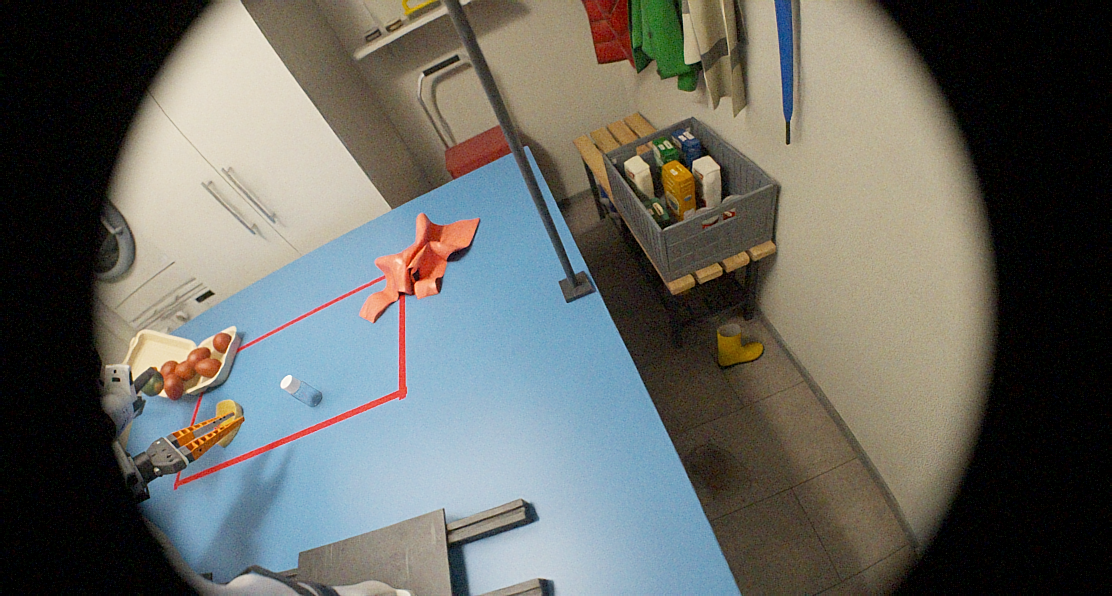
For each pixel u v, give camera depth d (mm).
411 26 1359
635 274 1874
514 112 1925
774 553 1057
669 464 553
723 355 1380
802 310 1187
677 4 964
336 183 1286
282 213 1308
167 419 1053
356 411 813
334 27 1476
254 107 1050
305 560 599
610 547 512
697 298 1482
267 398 940
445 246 976
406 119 1827
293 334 1067
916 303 706
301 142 1161
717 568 456
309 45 1198
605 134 1852
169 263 1402
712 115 1234
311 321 1073
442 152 1986
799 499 1118
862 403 1027
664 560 481
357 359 910
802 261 1081
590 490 567
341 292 1108
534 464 619
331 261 1239
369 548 581
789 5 655
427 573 531
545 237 949
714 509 1188
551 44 1733
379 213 1405
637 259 1728
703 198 1278
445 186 1278
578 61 1814
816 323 1132
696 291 1461
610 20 1187
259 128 1095
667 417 1418
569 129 2053
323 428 815
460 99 1821
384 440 744
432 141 1934
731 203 1030
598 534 527
